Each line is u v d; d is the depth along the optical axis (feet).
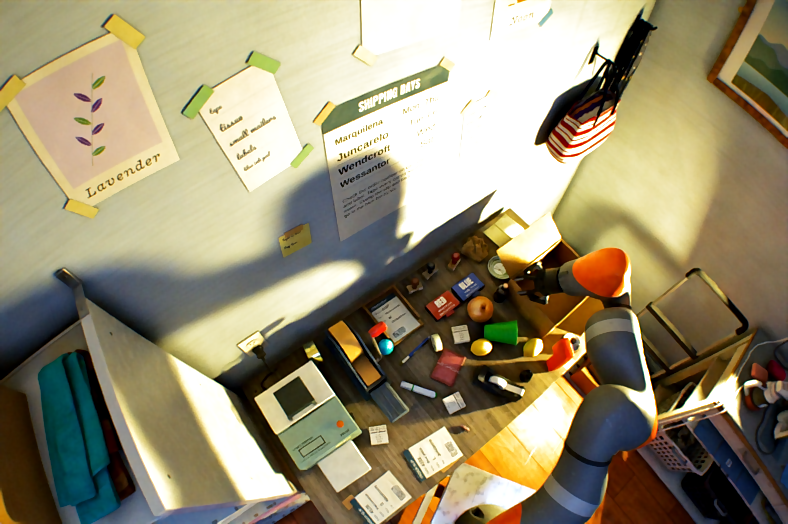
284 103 1.896
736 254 4.167
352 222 3.145
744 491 3.893
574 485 2.329
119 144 1.460
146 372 2.028
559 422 6.437
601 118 3.800
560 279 3.436
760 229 3.687
